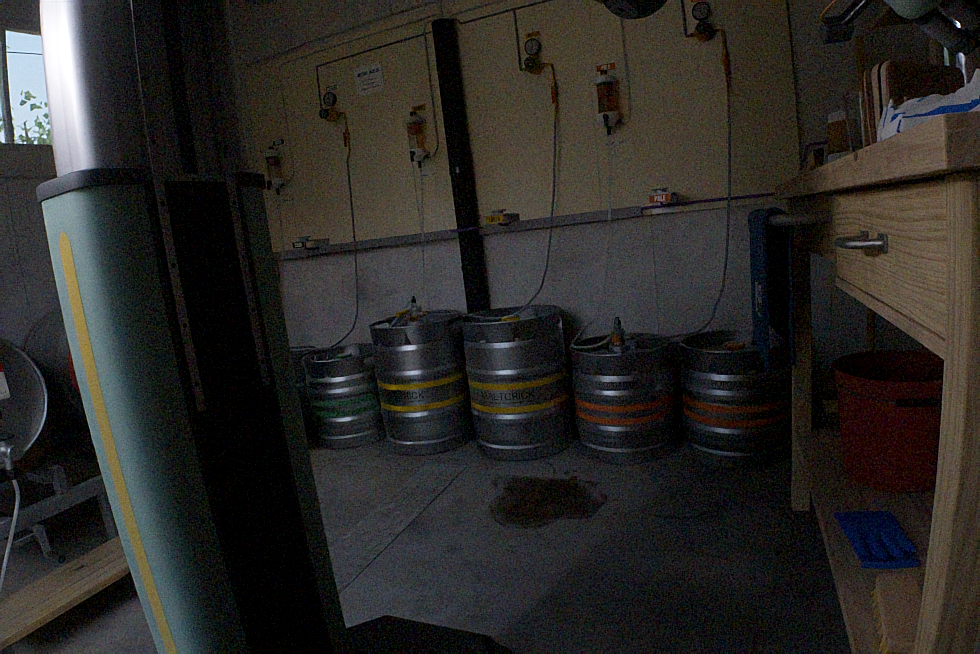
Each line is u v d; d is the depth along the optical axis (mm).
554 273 2291
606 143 2087
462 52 2222
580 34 2038
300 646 654
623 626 1130
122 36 474
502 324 1950
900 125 427
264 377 625
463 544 1526
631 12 663
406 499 1830
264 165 2712
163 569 521
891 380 1226
